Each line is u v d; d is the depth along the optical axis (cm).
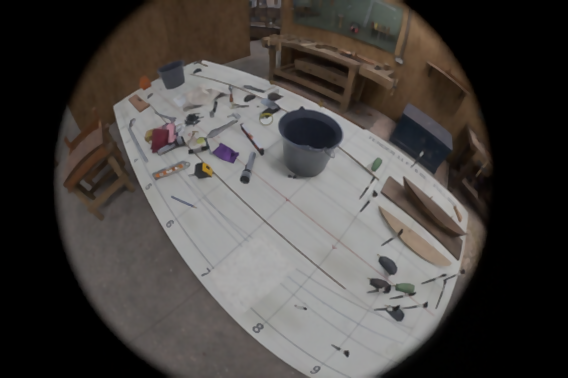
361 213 83.3
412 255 69.0
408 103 215.8
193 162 100.3
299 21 260.4
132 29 179.6
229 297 61.4
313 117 94.0
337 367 42.7
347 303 59.7
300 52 316.3
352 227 79.2
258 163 100.1
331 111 123.9
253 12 658.4
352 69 208.2
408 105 211.6
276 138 111.9
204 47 329.1
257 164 99.7
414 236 72.8
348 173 97.3
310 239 76.3
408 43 165.3
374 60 228.4
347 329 53.1
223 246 73.8
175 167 95.0
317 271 68.2
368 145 111.3
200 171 87.5
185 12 233.9
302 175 94.6
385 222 80.1
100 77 191.1
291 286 64.9
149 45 233.9
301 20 258.7
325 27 241.7
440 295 52.7
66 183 98.7
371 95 275.1
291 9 252.4
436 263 62.7
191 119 119.1
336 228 79.1
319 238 76.5
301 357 47.2
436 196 88.5
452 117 177.4
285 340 51.9
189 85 161.1
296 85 320.3
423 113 204.8
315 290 63.7
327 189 91.1
